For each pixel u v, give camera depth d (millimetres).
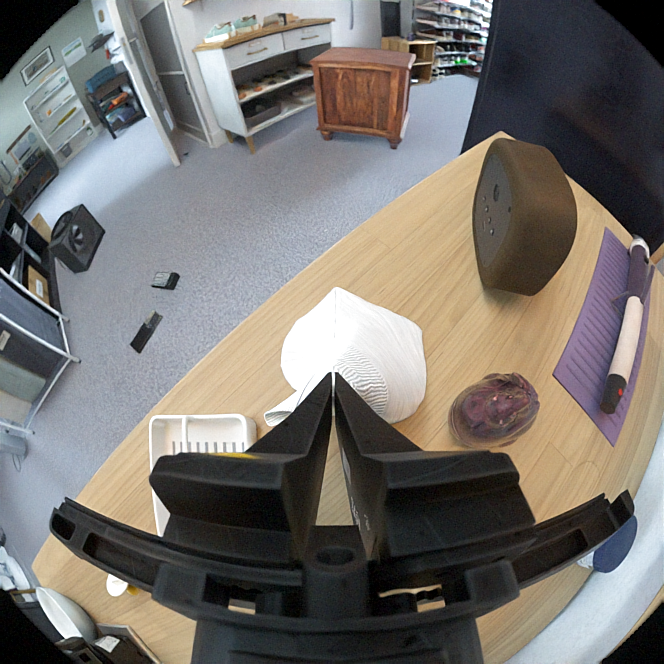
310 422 85
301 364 228
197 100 1231
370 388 134
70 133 1950
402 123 1371
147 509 186
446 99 1800
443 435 205
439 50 1673
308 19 960
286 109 1437
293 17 979
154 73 1245
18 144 1218
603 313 232
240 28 791
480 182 233
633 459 170
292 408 149
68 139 1930
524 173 149
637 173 288
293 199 1316
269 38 886
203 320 1094
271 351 237
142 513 184
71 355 1068
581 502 167
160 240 1284
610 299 237
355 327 200
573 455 186
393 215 286
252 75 1281
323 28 983
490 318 239
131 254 1270
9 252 822
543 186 145
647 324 222
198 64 995
